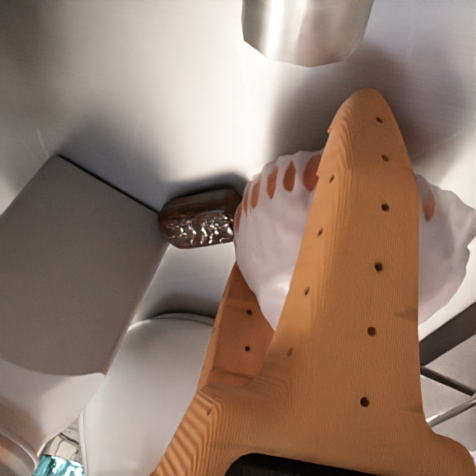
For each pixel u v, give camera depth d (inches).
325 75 4.58
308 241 3.34
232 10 4.37
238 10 4.36
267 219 4.07
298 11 3.30
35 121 5.87
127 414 6.55
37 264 5.22
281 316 3.31
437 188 4.14
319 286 2.94
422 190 3.98
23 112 5.82
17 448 4.54
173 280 7.40
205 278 7.17
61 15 4.82
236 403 2.61
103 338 5.15
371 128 3.47
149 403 6.50
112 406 6.69
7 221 5.31
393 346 2.91
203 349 6.92
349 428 2.70
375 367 2.84
